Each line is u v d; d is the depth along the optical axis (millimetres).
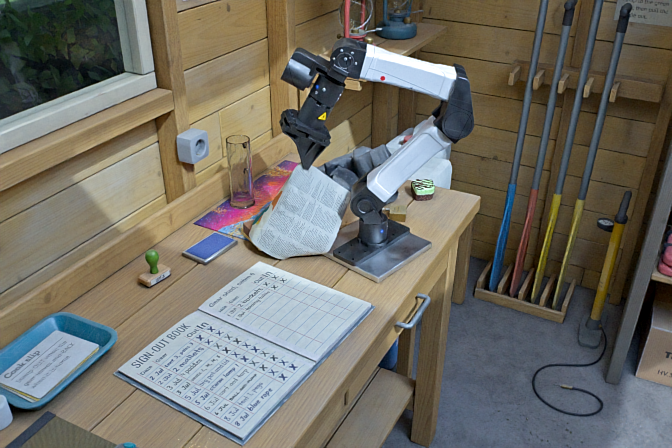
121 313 1282
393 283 1372
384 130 2647
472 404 2283
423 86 1264
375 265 1404
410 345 2212
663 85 2254
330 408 1102
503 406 2274
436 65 1269
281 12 1798
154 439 1010
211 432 1023
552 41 2484
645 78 2314
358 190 1391
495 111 2721
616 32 2177
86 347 1180
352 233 1518
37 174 1275
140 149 1516
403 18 2157
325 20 2127
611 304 2779
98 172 1422
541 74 2377
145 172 1551
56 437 1007
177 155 1549
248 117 1876
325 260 1447
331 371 1143
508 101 2674
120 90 1375
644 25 2304
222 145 1800
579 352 2516
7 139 1162
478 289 2795
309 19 2039
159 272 1369
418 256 1462
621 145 2533
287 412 1060
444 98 1264
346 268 1420
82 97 1306
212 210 1635
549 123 2422
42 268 1348
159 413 1057
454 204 1672
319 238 1428
